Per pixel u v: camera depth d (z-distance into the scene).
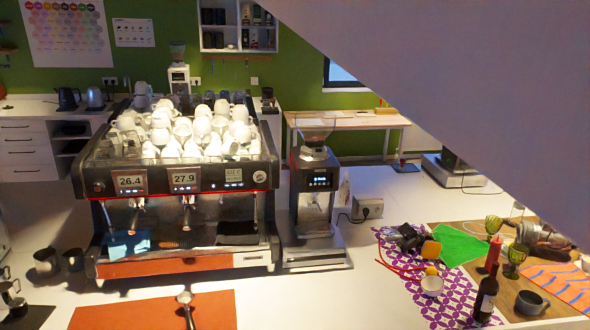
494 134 0.301
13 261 2.030
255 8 4.449
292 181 2.161
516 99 0.277
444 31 0.362
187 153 1.777
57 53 4.350
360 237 2.321
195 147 1.813
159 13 4.370
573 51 0.231
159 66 4.592
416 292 1.927
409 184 2.951
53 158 4.212
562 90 0.239
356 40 0.599
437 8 0.372
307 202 2.133
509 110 0.284
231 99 2.601
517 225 2.282
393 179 3.016
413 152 5.663
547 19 0.248
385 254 2.185
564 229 0.242
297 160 2.006
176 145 1.859
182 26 4.463
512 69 0.279
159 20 4.398
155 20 4.391
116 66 4.512
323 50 0.796
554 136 0.246
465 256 2.184
